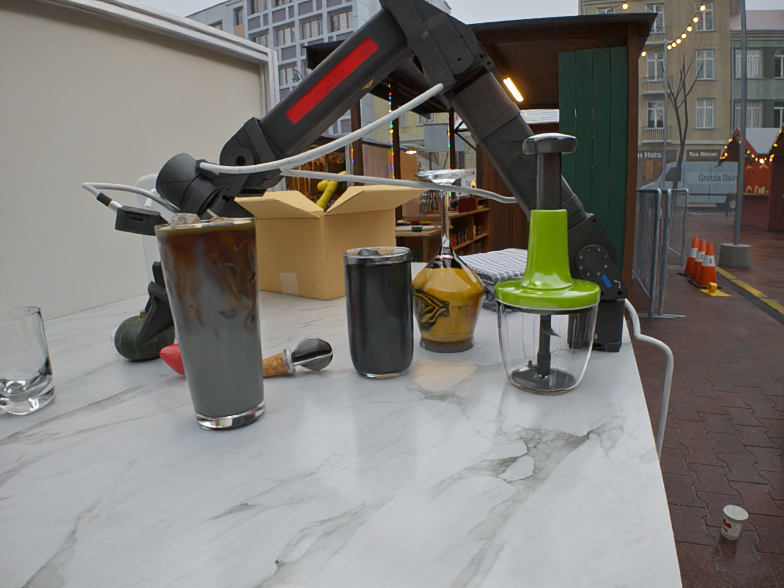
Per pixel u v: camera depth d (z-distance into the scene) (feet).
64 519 0.803
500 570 0.677
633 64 9.534
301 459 1.021
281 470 0.979
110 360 1.733
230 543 0.757
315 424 1.183
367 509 0.842
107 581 0.658
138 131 2.930
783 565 3.699
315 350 1.544
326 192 17.758
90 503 0.856
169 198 1.710
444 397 1.308
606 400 1.224
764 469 5.195
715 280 15.306
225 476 0.959
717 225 41.313
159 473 0.969
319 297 2.644
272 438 1.117
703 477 5.220
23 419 1.224
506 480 0.907
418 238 16.136
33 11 2.169
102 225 2.749
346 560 0.715
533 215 1.252
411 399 1.306
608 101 9.990
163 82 3.072
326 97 1.532
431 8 1.371
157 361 1.706
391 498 0.872
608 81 9.884
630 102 9.757
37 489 0.893
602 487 0.858
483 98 1.464
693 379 8.052
